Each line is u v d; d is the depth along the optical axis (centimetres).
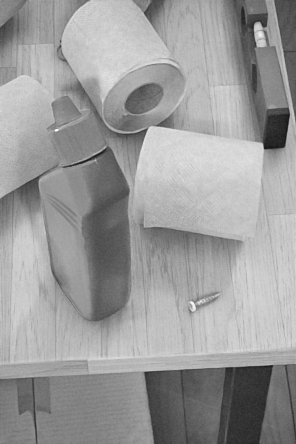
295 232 100.2
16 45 115.0
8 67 113.1
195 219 94.9
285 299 95.9
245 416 112.9
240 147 94.8
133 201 95.0
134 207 95.5
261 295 96.2
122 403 160.5
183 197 93.9
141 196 94.7
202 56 113.7
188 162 93.8
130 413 159.5
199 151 94.3
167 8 118.1
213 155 94.1
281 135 104.5
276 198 102.6
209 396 171.8
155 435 168.0
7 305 95.9
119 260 86.9
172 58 103.4
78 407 160.1
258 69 105.5
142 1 113.9
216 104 109.7
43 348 93.3
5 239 100.1
